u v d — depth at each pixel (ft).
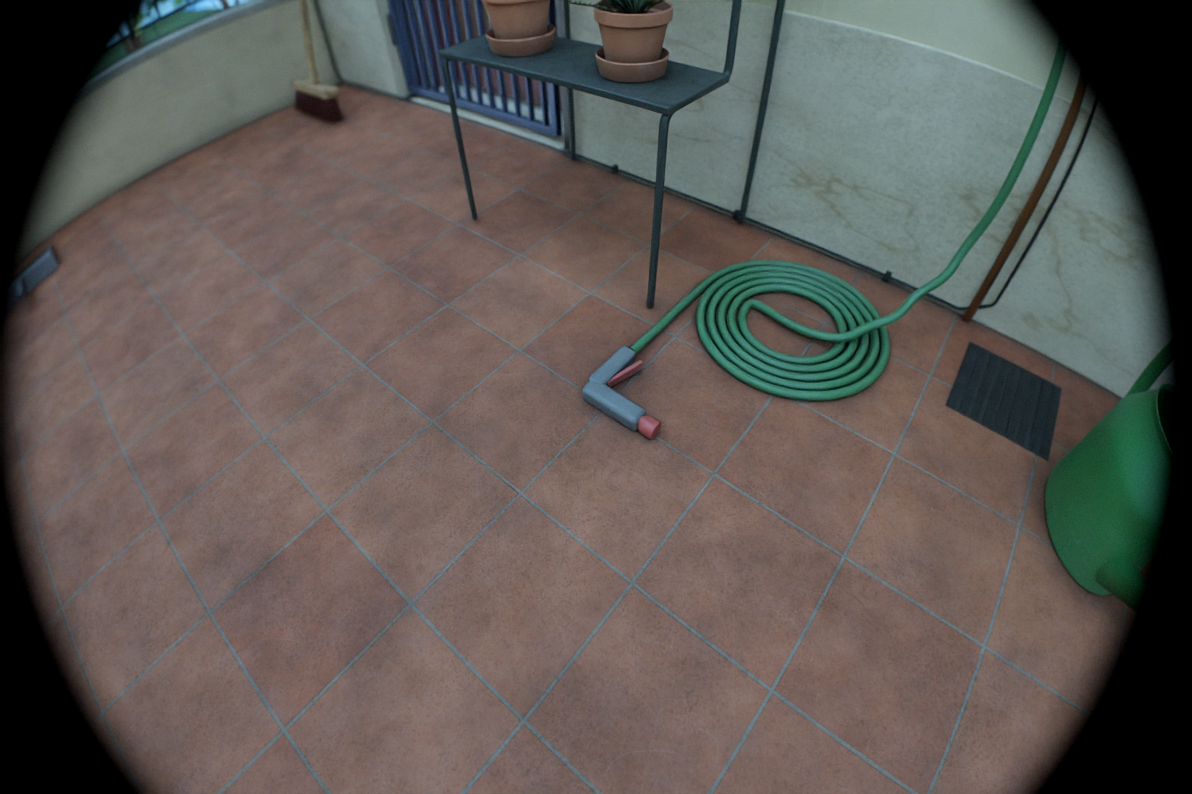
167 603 2.072
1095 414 2.547
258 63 5.340
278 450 2.592
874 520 2.241
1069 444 2.435
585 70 2.625
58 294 3.664
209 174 4.776
